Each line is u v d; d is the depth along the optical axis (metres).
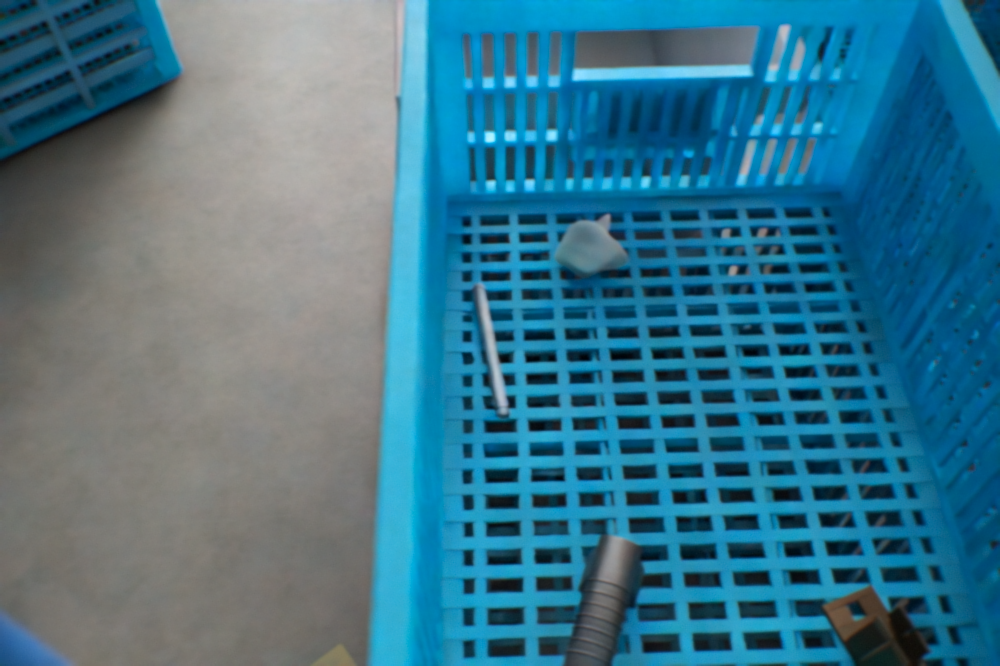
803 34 1.011
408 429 0.357
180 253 0.868
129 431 0.761
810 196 0.648
